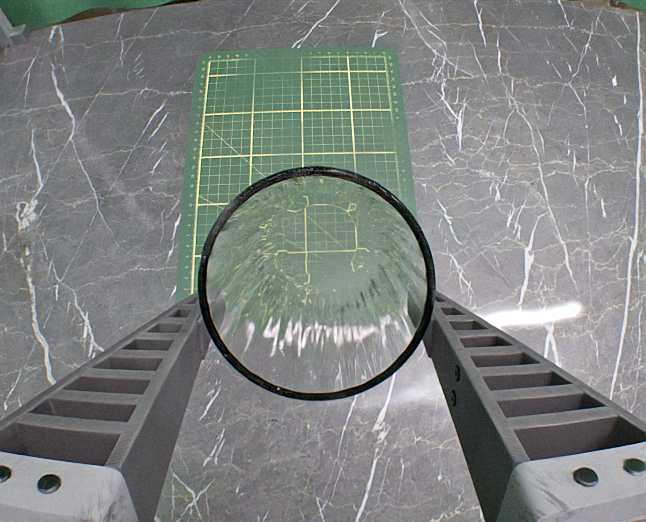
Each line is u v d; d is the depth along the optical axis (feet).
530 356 0.368
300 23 1.705
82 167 1.498
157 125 1.552
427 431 1.275
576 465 0.242
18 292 1.359
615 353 1.351
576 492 0.223
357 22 1.714
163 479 0.314
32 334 1.320
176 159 1.512
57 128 1.545
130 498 0.250
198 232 1.429
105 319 1.345
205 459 1.235
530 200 1.502
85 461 0.282
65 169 1.495
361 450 1.256
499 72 1.663
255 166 1.502
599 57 1.721
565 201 1.506
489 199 1.498
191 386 0.408
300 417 1.279
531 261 1.437
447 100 1.612
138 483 0.266
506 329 1.369
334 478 1.230
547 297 1.402
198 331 0.439
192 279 1.383
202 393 1.291
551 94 1.643
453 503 1.213
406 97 1.610
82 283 1.376
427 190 1.500
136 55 1.648
